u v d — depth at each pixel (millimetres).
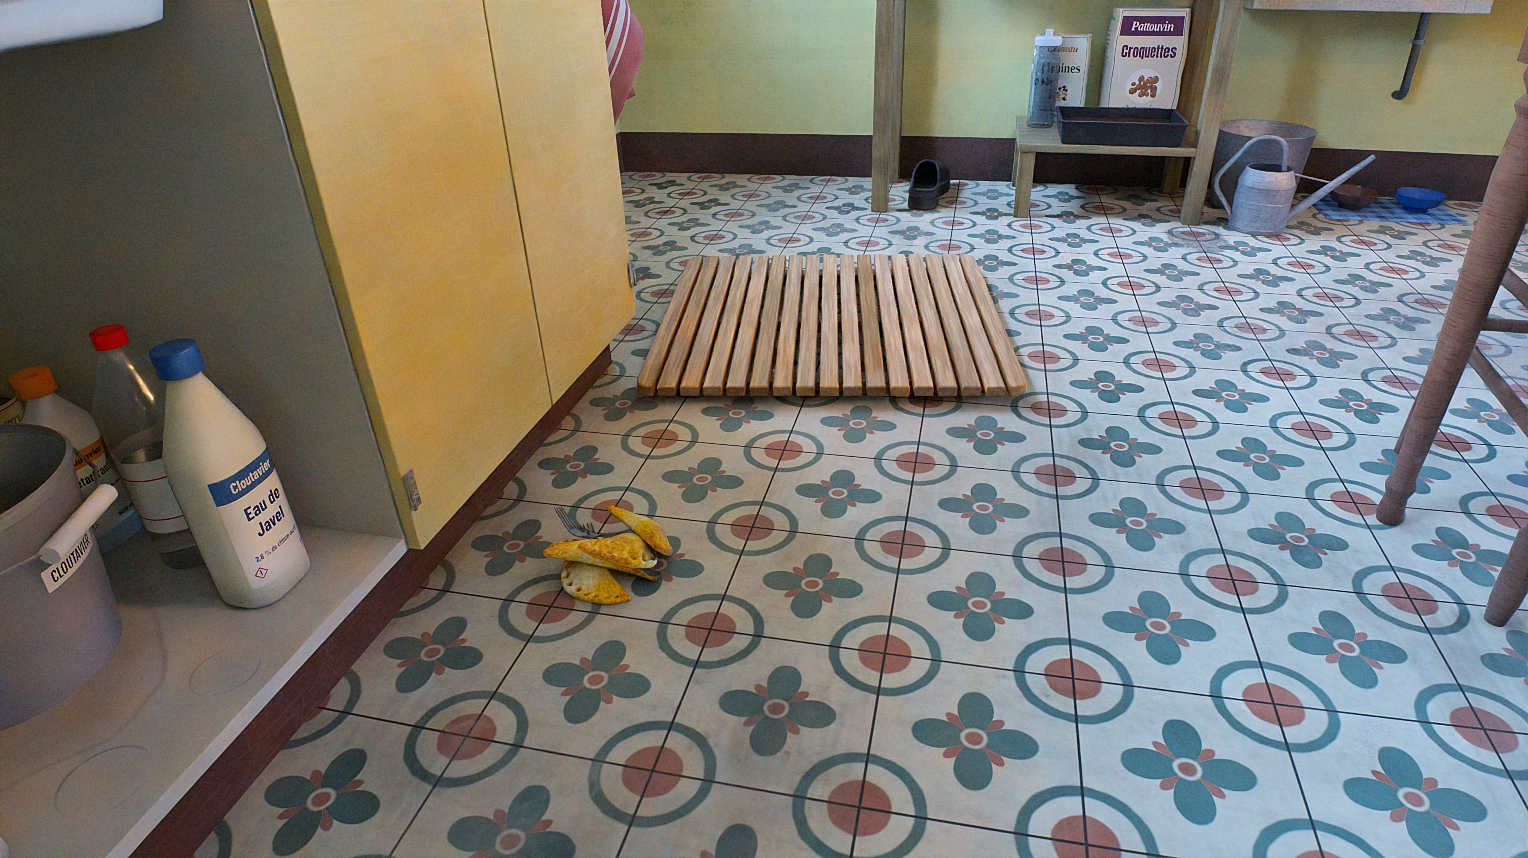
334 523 987
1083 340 1643
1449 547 1077
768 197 2568
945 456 1305
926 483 1245
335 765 848
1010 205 2425
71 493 759
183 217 820
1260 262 1982
